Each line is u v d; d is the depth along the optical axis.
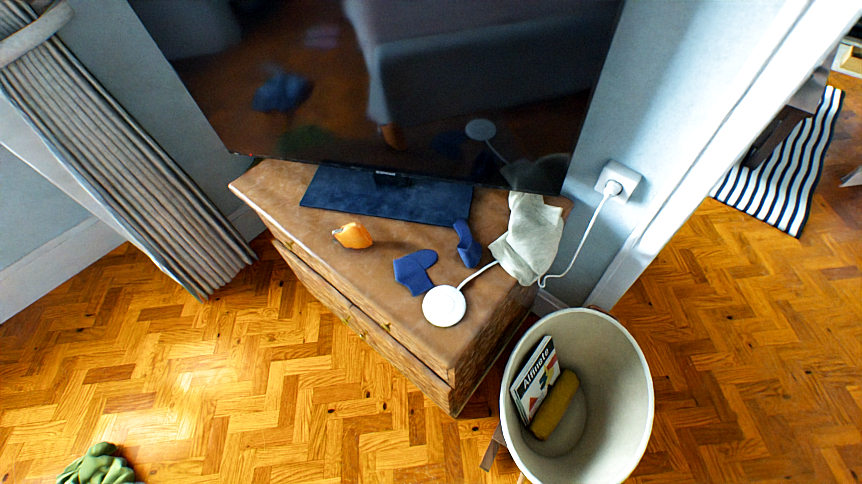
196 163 1.512
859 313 1.682
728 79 0.646
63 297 1.744
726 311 1.690
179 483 1.334
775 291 1.744
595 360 1.308
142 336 1.637
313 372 1.548
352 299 1.142
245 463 1.367
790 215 1.979
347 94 0.802
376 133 0.879
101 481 1.302
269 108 0.875
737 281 1.774
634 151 0.852
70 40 1.053
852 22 0.512
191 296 1.744
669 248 1.880
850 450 1.382
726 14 0.591
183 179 1.368
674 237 1.917
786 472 1.344
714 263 1.830
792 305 1.705
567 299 1.463
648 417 1.034
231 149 1.024
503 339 1.387
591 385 1.341
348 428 1.430
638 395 1.113
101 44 1.108
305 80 0.792
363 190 1.049
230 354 1.591
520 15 0.609
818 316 1.674
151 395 1.500
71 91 1.010
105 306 1.717
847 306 1.701
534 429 1.254
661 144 0.800
